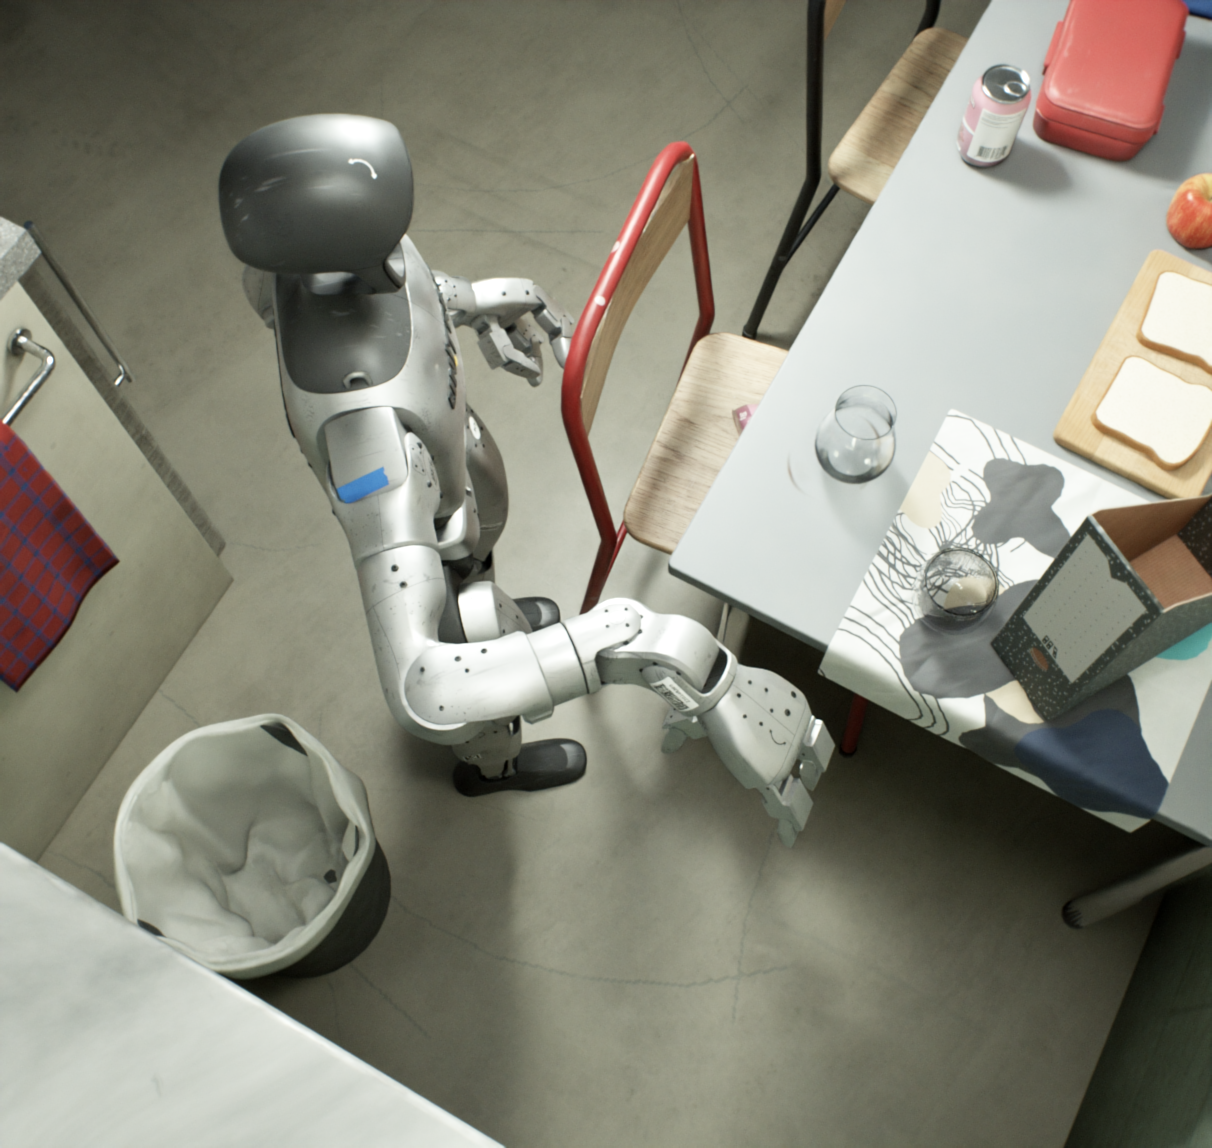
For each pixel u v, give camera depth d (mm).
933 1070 1968
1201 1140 1485
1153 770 1373
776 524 1473
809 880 2067
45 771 1977
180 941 1654
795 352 1550
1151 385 1500
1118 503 1480
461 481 1291
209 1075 905
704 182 2531
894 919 2045
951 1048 1979
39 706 1880
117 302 2443
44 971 929
